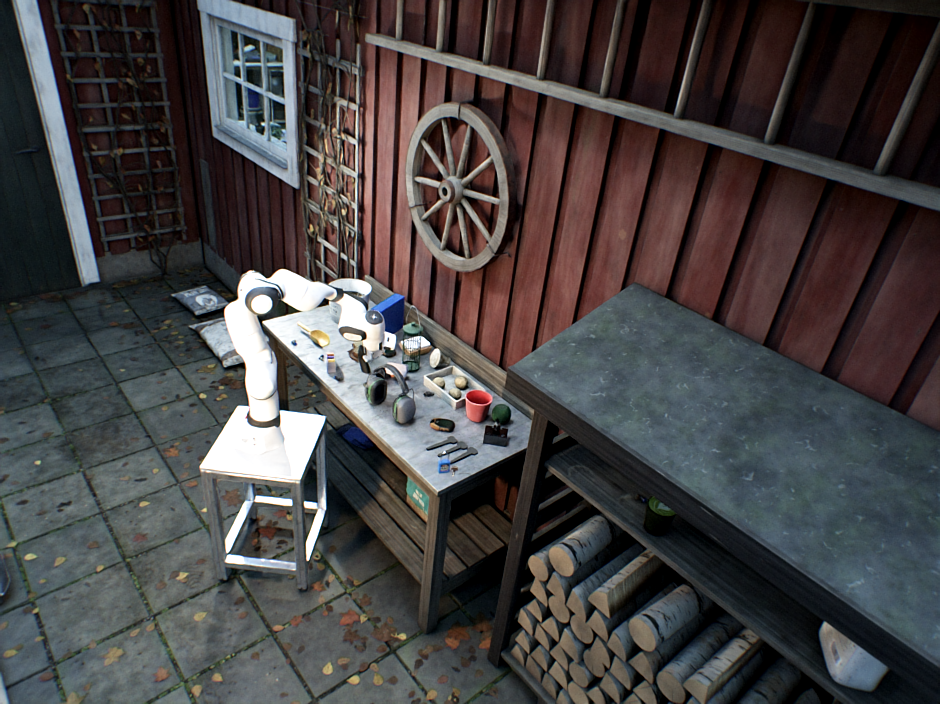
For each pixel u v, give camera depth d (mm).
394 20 2674
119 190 4777
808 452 1542
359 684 2505
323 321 3175
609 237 2142
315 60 3228
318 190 3466
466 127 2523
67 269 4777
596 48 1980
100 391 3858
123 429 3595
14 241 4476
